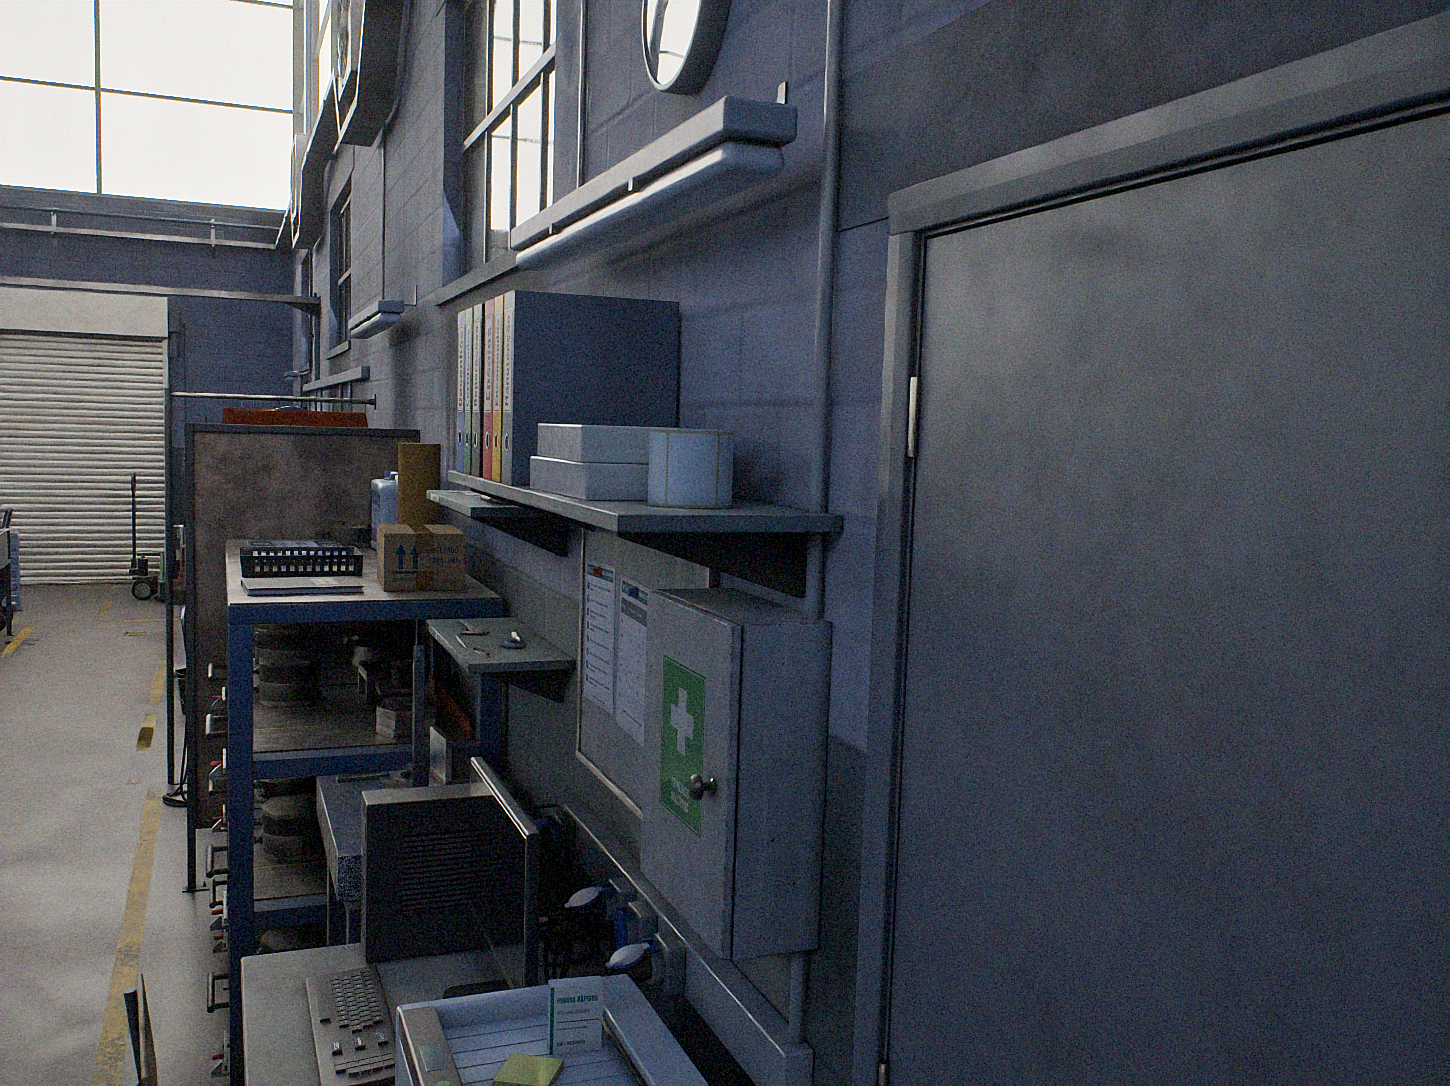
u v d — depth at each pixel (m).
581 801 2.737
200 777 4.807
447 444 4.371
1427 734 0.825
